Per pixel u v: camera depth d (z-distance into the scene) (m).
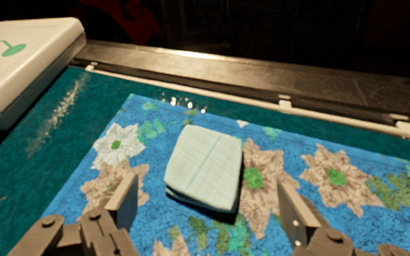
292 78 0.290
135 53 0.393
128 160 0.187
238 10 2.518
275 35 1.961
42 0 2.338
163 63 0.356
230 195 0.149
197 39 1.785
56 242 0.088
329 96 0.257
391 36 1.451
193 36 1.841
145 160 0.185
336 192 0.149
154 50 0.389
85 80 0.298
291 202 0.107
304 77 0.288
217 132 0.192
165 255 0.132
